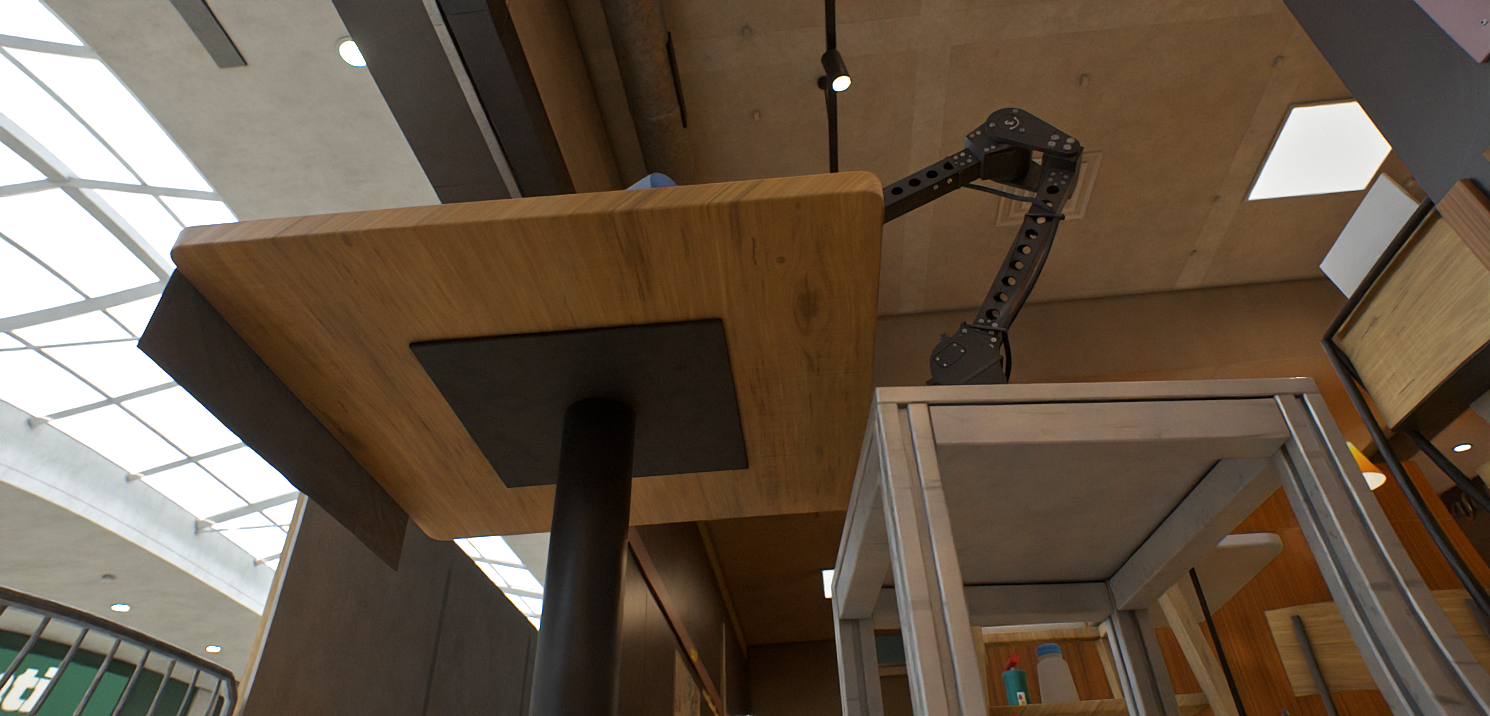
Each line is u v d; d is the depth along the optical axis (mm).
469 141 2851
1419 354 1229
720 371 865
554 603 768
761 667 8146
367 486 1017
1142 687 939
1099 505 848
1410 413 1260
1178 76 3773
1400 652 573
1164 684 941
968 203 4341
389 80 2648
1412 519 4040
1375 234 1293
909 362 4846
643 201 691
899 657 8119
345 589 3579
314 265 722
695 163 4041
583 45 3513
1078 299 5010
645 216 691
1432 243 1188
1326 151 4145
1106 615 1002
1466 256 1136
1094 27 3554
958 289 4894
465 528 1145
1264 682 3671
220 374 774
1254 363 4670
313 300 758
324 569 3440
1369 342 1332
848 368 882
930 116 3884
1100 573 998
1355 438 5419
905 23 3497
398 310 774
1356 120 3997
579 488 831
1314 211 4505
